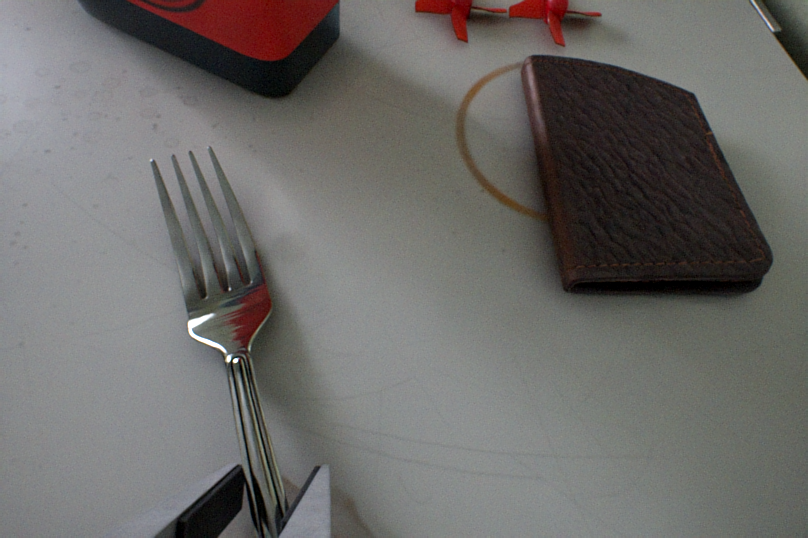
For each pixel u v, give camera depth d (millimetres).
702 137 184
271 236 168
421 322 156
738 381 153
